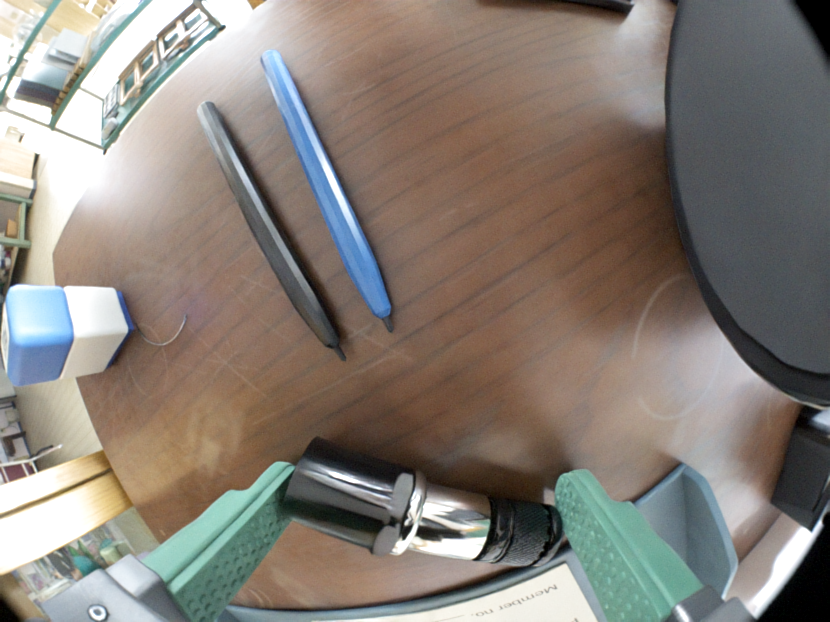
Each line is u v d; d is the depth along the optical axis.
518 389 0.093
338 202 0.096
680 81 0.056
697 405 0.077
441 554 0.069
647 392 0.083
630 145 0.087
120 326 0.116
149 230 0.125
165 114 0.129
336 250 0.106
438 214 0.100
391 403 0.101
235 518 0.061
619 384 0.086
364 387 0.103
